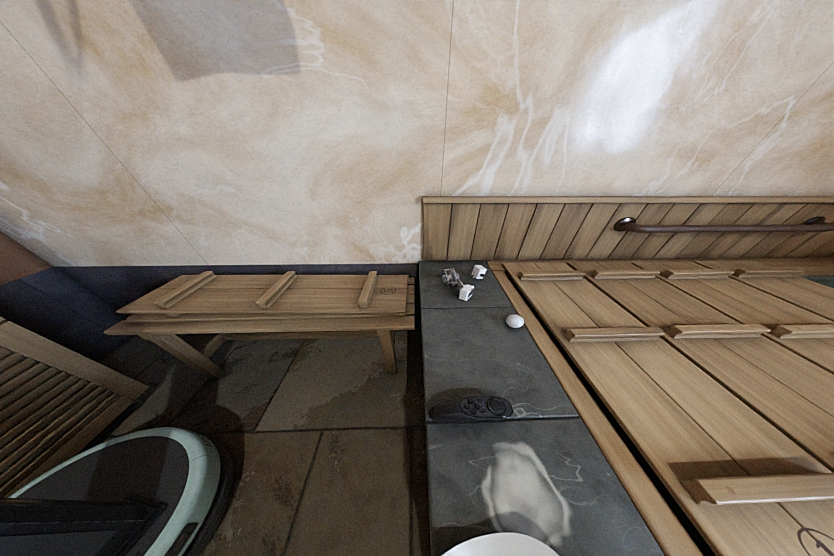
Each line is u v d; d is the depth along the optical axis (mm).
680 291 725
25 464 577
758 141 662
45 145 617
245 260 909
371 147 644
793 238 901
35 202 723
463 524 286
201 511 515
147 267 919
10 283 805
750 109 608
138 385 810
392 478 668
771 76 561
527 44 510
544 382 458
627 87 568
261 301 693
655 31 502
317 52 509
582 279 786
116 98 554
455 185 725
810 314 630
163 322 726
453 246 879
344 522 590
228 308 707
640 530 283
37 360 596
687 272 775
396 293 783
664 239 886
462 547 260
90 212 752
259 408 842
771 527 278
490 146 651
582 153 671
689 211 804
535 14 480
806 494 283
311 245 869
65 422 688
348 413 828
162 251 867
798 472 325
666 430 371
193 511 497
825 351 516
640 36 507
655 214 807
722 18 491
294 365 1005
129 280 965
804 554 259
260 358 1036
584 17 485
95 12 460
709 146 668
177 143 623
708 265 882
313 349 1083
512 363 497
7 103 554
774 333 558
